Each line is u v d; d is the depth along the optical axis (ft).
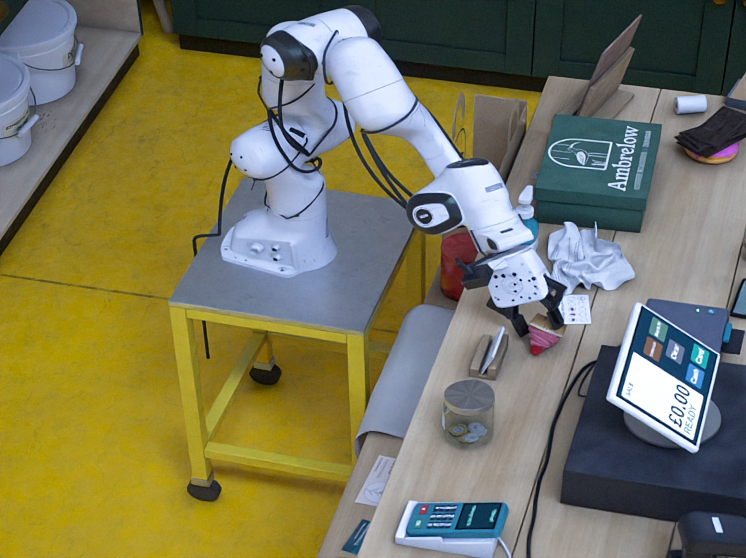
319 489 14.493
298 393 15.287
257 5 18.276
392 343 15.716
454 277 12.891
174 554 14.025
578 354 11.476
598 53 17.751
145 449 14.842
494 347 11.286
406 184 17.322
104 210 17.105
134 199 17.219
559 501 10.578
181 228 16.894
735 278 11.982
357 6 11.584
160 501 14.426
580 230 12.364
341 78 11.226
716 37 17.281
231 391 14.397
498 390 11.252
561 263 12.025
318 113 12.146
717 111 12.933
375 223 13.420
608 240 12.282
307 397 15.251
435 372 11.377
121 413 15.147
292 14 18.257
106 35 18.665
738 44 17.281
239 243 13.064
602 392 10.780
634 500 10.376
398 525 10.463
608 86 13.132
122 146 17.826
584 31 17.606
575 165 12.359
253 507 14.364
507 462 10.809
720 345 11.073
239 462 13.942
